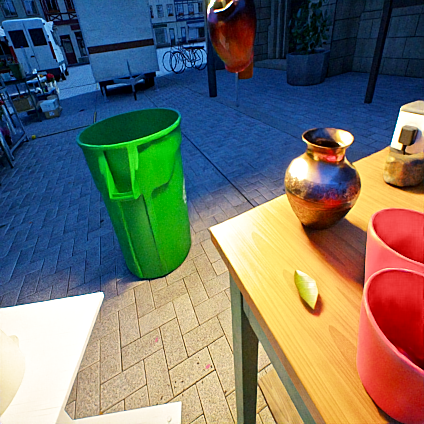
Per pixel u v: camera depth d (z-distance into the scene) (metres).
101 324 1.325
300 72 5.443
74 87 10.322
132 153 1.100
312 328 0.321
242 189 2.268
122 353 1.188
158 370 1.108
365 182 0.582
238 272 0.410
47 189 2.740
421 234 0.327
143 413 0.974
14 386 0.405
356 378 0.272
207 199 2.202
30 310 0.536
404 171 0.527
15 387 0.406
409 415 0.221
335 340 0.306
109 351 1.203
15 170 3.323
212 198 2.207
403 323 0.274
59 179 2.921
